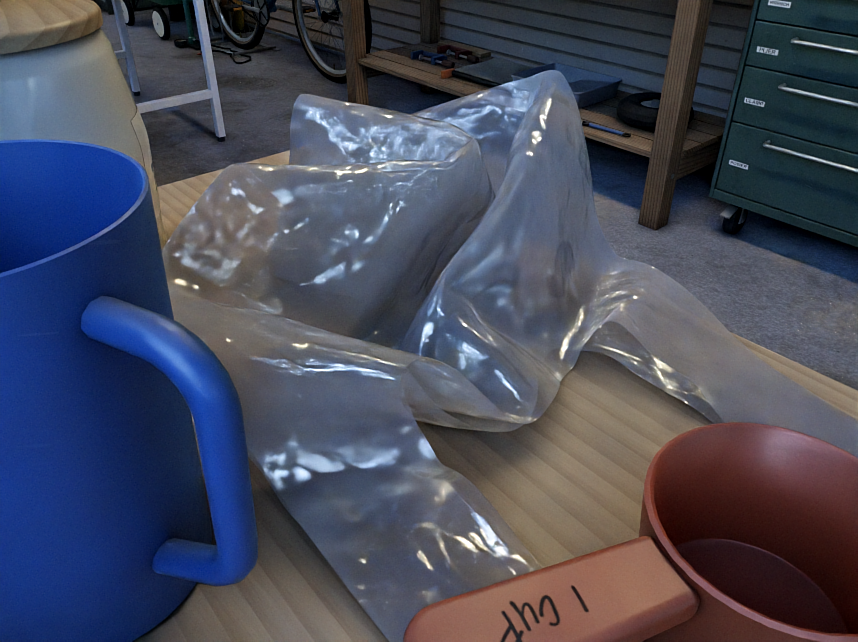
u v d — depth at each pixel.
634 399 0.357
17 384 0.175
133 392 0.204
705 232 2.316
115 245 0.183
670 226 2.351
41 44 0.331
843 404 0.355
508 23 3.188
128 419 0.205
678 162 2.232
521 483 0.310
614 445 0.330
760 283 2.049
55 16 0.345
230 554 0.206
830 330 1.853
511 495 0.305
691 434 0.251
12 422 0.180
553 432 0.337
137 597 0.238
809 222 2.040
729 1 2.434
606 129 2.399
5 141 0.232
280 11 4.505
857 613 0.244
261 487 0.308
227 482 0.188
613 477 0.313
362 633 0.251
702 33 2.010
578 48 2.957
